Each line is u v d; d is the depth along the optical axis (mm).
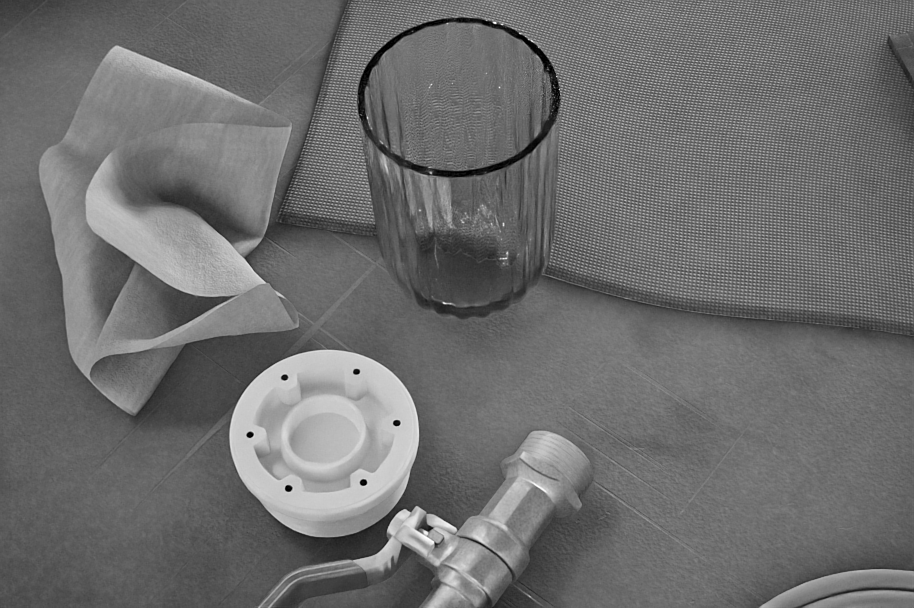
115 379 549
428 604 491
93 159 608
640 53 652
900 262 589
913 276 585
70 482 545
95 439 555
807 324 576
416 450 525
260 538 532
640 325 577
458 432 554
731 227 600
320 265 596
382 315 583
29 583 523
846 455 545
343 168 620
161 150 569
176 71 600
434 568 501
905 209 604
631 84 643
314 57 656
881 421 552
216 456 551
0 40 668
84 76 654
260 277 593
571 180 615
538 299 585
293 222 606
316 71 652
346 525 526
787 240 596
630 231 600
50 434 557
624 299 584
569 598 517
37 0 682
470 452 549
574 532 531
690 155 621
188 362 573
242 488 543
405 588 521
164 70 599
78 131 604
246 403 532
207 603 519
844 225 600
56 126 639
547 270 590
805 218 602
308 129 634
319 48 659
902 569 519
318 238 603
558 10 667
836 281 585
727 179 614
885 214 603
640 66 648
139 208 561
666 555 525
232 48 661
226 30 667
